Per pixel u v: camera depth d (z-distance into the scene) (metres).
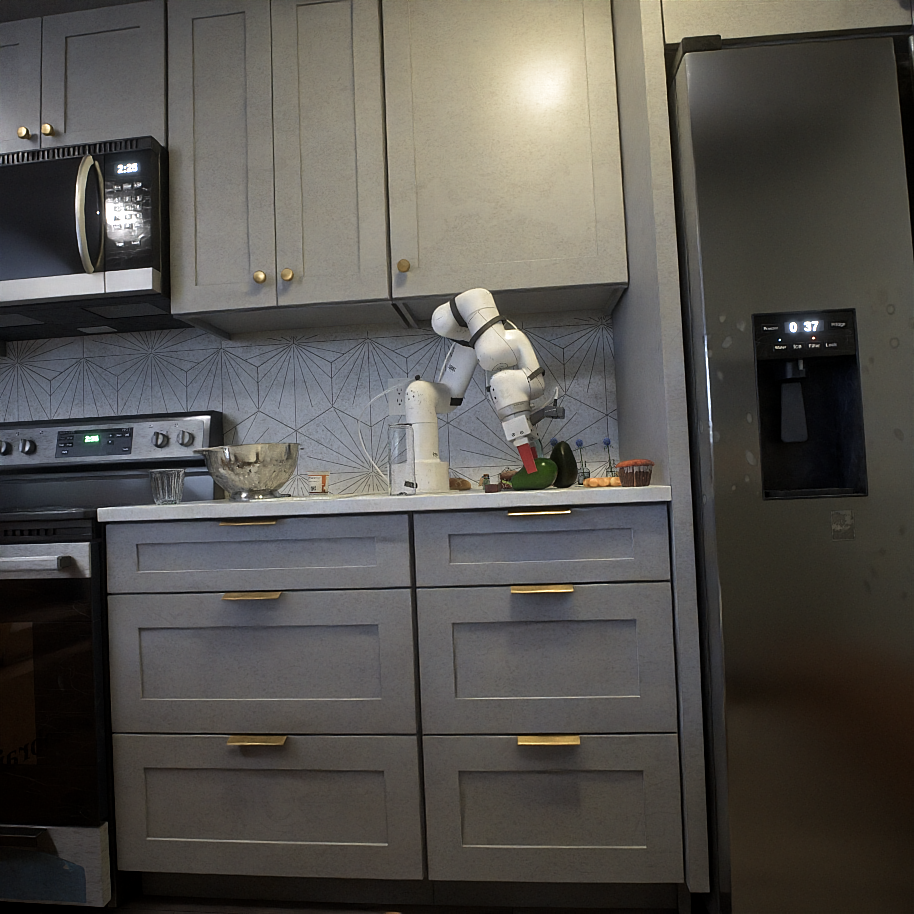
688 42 1.210
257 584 1.376
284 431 2.026
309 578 1.365
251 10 1.739
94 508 1.420
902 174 1.154
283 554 1.379
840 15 1.298
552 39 1.661
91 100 1.786
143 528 1.406
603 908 1.376
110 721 1.411
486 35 1.679
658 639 1.291
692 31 1.326
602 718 1.297
